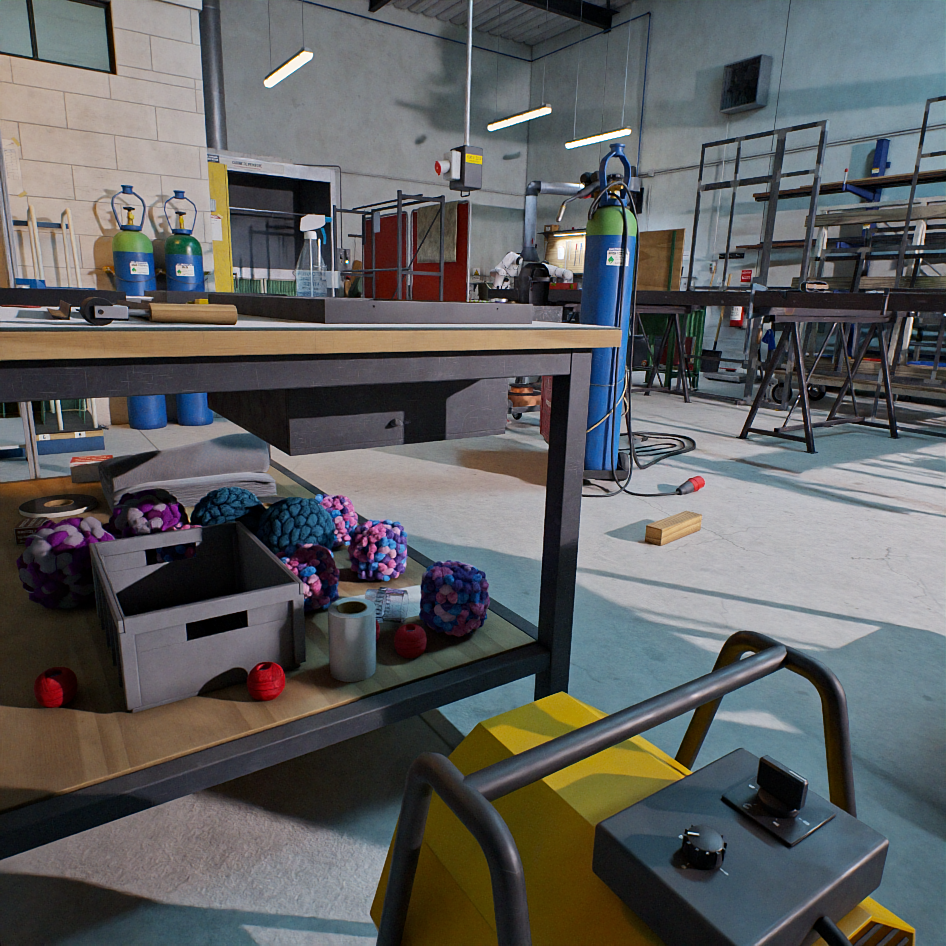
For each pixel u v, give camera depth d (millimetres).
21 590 1561
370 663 1241
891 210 5728
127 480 2117
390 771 1336
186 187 4534
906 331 5862
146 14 4205
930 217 5492
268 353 886
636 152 10277
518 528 2769
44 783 959
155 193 4443
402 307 1084
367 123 10613
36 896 1041
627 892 495
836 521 2978
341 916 1022
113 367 823
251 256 9746
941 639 1936
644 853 491
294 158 10132
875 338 7767
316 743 1107
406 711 1195
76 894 1046
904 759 1415
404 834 544
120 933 985
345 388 1242
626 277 3129
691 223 9618
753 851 496
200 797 1253
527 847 586
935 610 2122
